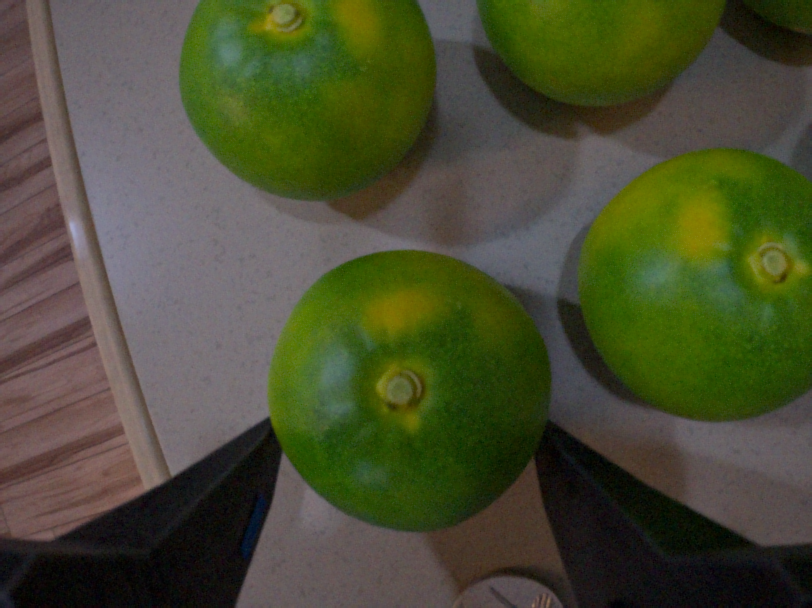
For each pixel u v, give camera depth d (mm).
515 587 135
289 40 95
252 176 113
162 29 156
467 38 147
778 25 139
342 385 90
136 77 156
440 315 92
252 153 105
